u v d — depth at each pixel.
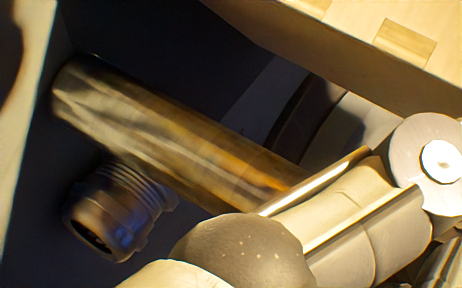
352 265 0.113
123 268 0.335
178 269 0.106
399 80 0.224
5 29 0.224
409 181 0.119
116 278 0.334
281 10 0.214
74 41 0.249
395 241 0.117
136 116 0.238
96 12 0.251
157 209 0.279
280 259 0.109
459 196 0.121
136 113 0.238
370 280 0.116
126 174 0.275
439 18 0.192
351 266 0.113
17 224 0.267
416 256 0.122
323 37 0.221
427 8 0.193
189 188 0.232
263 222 0.112
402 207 0.117
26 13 0.228
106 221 0.269
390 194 0.118
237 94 0.346
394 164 0.120
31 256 0.281
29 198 0.266
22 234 0.271
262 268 0.108
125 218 0.270
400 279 0.157
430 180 0.120
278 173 0.225
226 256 0.107
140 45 0.276
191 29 0.297
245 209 0.225
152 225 0.280
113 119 0.239
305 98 0.391
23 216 0.267
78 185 0.277
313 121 0.394
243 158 0.228
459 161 0.122
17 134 0.247
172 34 0.289
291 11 0.207
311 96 0.392
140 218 0.274
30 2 0.227
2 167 0.248
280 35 0.266
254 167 0.226
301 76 0.390
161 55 0.289
